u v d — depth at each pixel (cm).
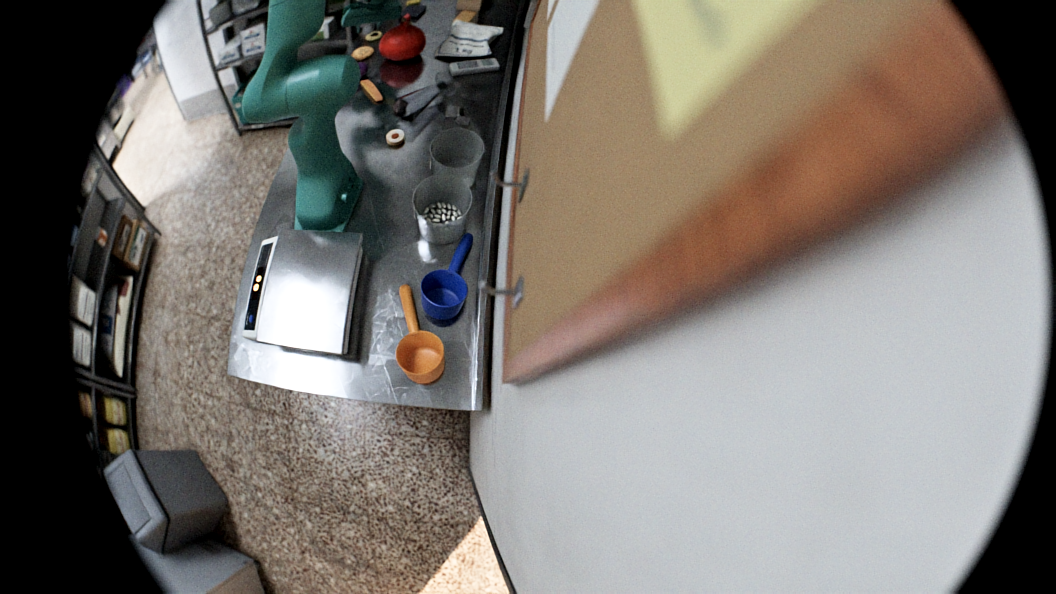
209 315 113.6
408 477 129.8
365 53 84.7
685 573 8.7
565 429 22.3
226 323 117.3
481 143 87.0
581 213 18.9
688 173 9.6
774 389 7.4
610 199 15.2
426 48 93.3
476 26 101.3
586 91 19.8
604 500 15.6
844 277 5.7
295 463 113.4
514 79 98.1
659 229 11.1
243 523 88.5
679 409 11.2
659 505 11.2
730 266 7.3
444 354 69.5
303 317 55.6
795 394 6.7
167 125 110.4
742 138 7.3
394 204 75.3
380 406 135.6
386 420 134.6
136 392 71.1
